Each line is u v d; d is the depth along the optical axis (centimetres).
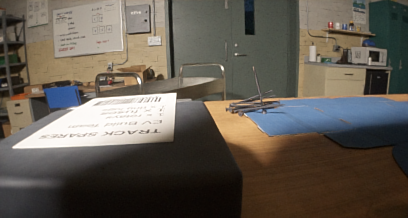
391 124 31.0
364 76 270.9
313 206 15.2
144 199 6.3
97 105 16.0
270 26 321.4
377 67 267.4
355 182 17.4
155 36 275.5
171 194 6.4
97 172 6.5
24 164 6.7
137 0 264.4
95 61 277.7
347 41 314.3
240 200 6.9
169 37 291.1
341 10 299.7
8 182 5.7
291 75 332.6
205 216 6.7
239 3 307.0
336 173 19.3
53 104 202.0
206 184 6.4
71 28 259.4
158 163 7.1
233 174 6.6
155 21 275.0
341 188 16.9
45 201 5.9
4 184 5.7
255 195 17.2
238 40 321.6
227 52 324.4
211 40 317.0
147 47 282.7
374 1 301.2
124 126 10.8
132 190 6.2
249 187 18.4
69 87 196.0
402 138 25.1
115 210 6.3
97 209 6.2
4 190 5.7
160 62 290.1
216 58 324.8
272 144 27.1
